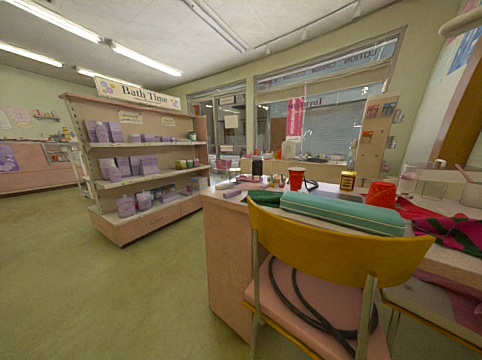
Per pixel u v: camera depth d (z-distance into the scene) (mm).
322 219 473
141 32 2451
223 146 3807
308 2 1966
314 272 372
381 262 323
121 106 1567
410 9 2065
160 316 934
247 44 2661
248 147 3650
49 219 2129
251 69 3235
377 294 1056
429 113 1810
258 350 786
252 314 739
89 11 2187
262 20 2178
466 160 1162
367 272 304
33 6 2203
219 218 728
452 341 884
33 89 4270
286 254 400
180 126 2122
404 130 2229
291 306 508
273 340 819
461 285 634
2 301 1139
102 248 1518
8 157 2905
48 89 4421
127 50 2871
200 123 2233
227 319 847
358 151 1738
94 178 1474
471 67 1125
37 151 3088
